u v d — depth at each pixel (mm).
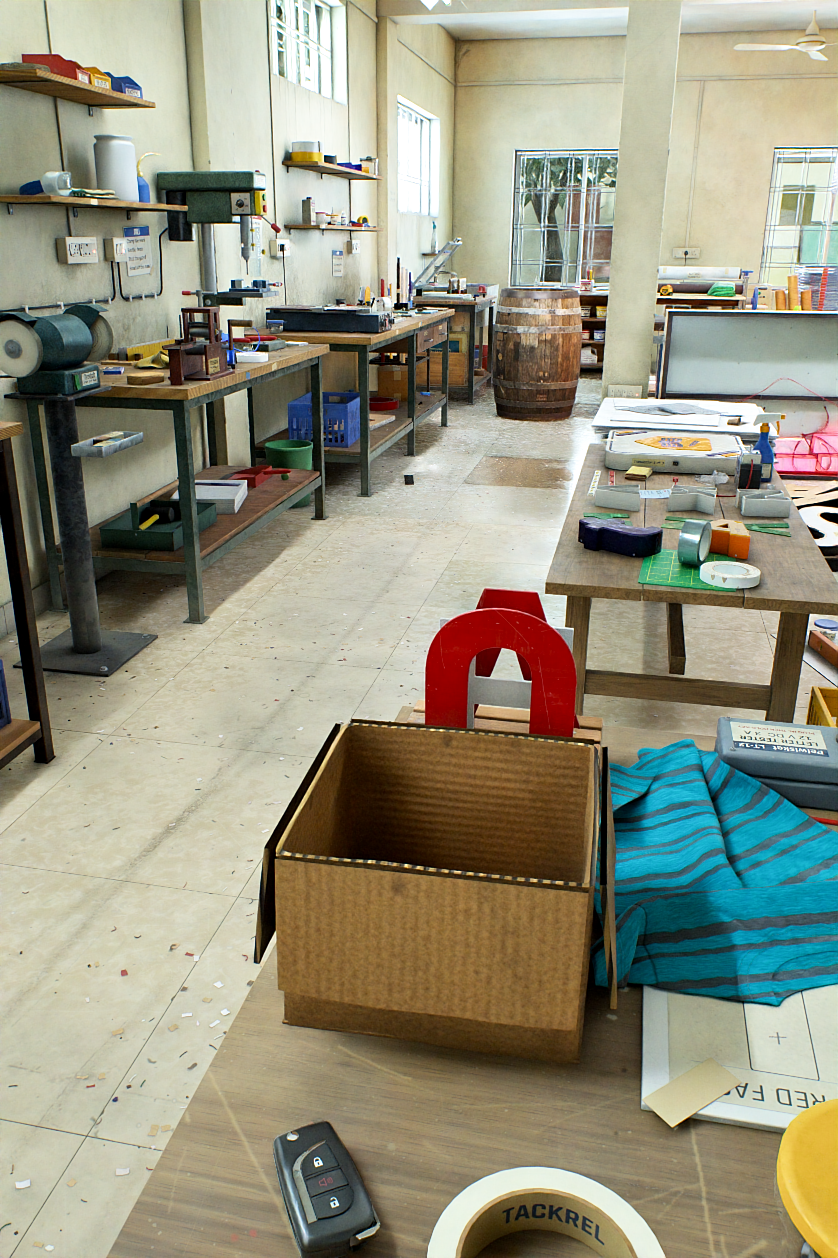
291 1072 570
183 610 3625
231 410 4926
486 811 717
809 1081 559
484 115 9959
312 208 5778
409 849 740
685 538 2418
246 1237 475
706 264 10007
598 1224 464
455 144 10106
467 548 4383
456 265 10506
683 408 5163
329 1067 573
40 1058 1639
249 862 2159
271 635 3401
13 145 3223
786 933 670
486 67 9808
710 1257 468
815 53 8173
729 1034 592
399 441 6716
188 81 4363
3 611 3358
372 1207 476
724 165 9674
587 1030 602
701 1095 549
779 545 2656
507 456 6271
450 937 548
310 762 2575
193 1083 1592
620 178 5339
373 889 549
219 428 4888
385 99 7252
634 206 5372
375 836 741
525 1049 578
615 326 5602
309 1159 497
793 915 679
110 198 3524
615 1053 585
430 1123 538
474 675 864
